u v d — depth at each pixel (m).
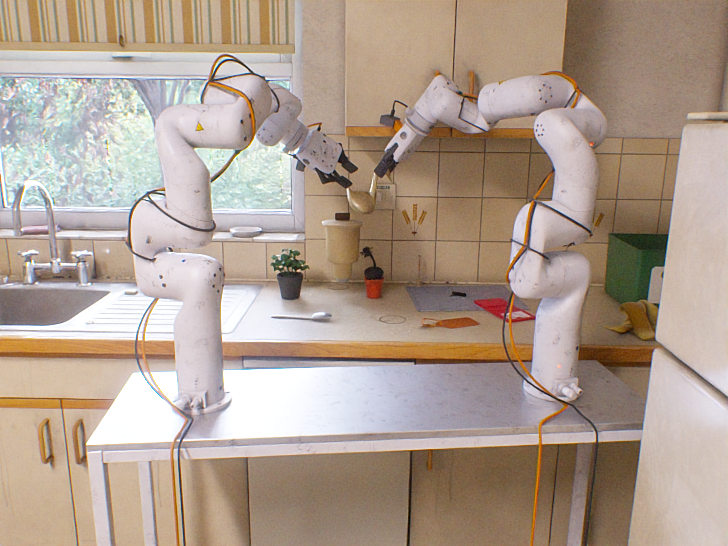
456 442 1.185
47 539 1.761
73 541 1.762
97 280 2.141
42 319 2.040
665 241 2.031
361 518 1.708
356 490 1.687
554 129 1.182
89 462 1.117
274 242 2.132
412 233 2.115
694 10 1.938
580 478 1.581
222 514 1.734
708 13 1.940
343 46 1.978
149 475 1.458
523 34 1.661
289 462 1.669
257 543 1.732
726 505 0.861
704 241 0.928
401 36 1.667
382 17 1.656
